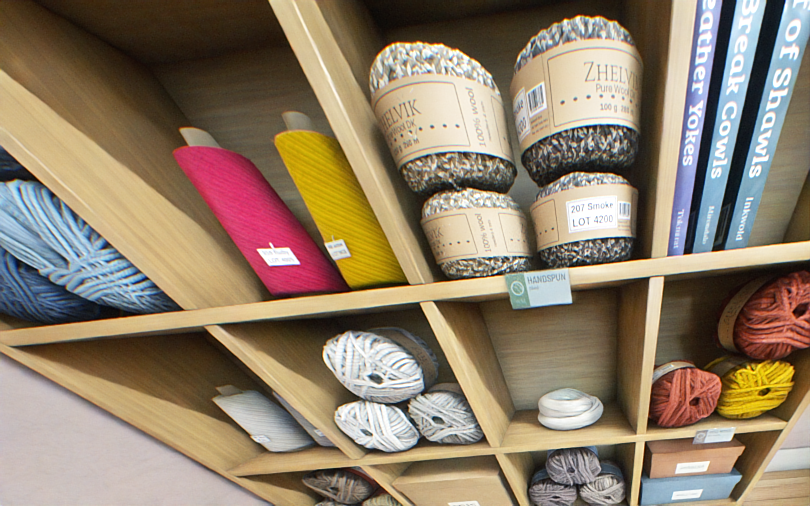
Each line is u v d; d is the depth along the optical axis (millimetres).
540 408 545
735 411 495
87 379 403
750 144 256
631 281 377
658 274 316
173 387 488
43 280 316
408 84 215
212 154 278
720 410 505
